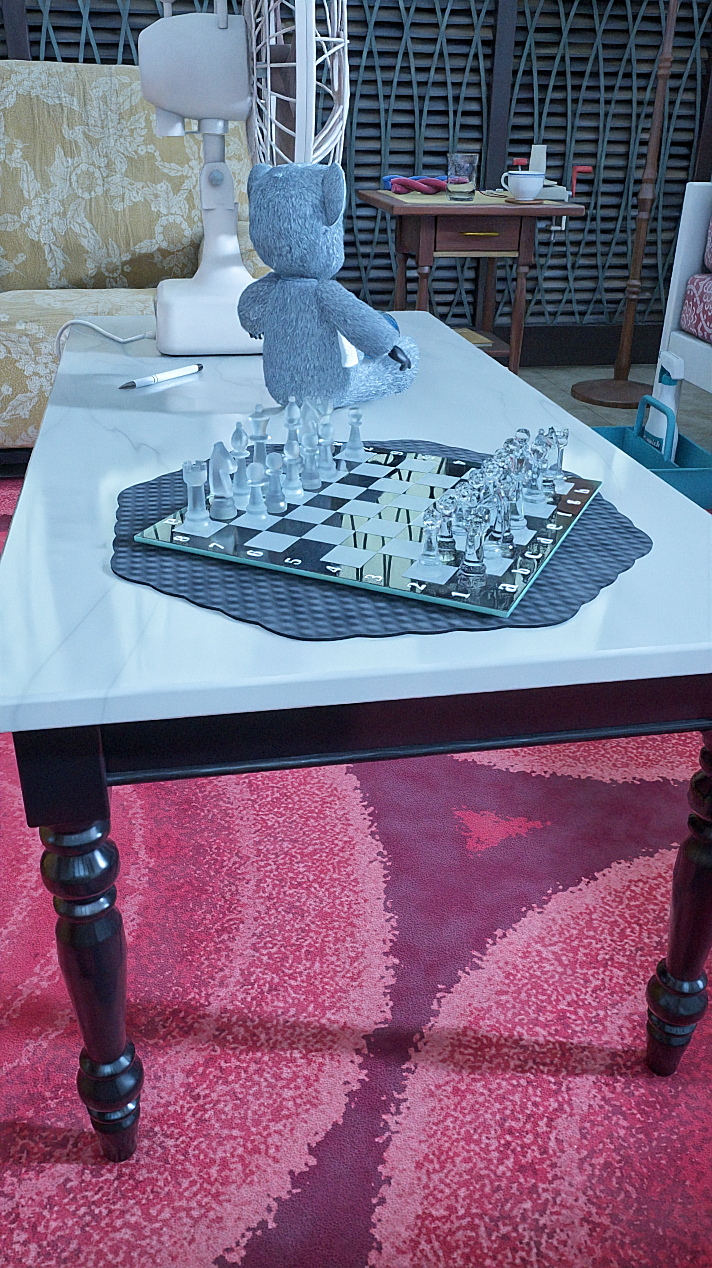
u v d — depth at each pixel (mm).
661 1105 840
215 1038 892
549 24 2874
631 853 1125
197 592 659
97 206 2476
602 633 624
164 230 2514
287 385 1035
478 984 952
